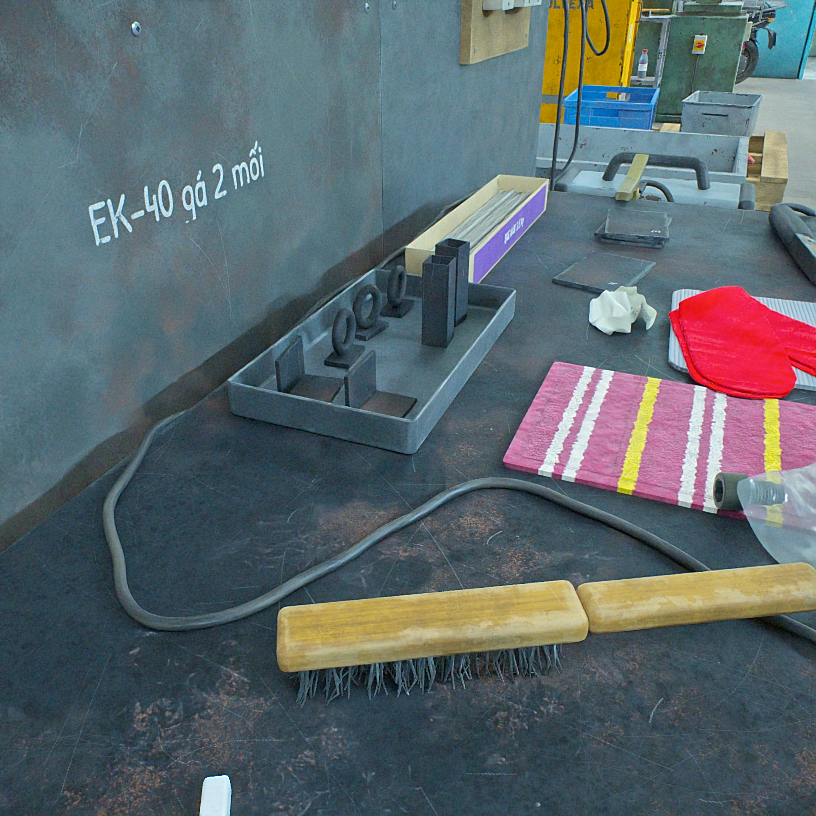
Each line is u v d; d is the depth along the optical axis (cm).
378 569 44.2
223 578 43.6
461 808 31.6
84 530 47.3
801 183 452.3
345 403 57.1
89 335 55.7
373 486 51.4
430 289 66.9
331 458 54.3
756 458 53.6
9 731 34.8
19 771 33.1
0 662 38.3
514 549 45.8
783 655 38.7
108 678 37.4
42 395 52.7
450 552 45.5
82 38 50.0
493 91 136.6
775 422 57.9
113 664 38.2
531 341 71.5
